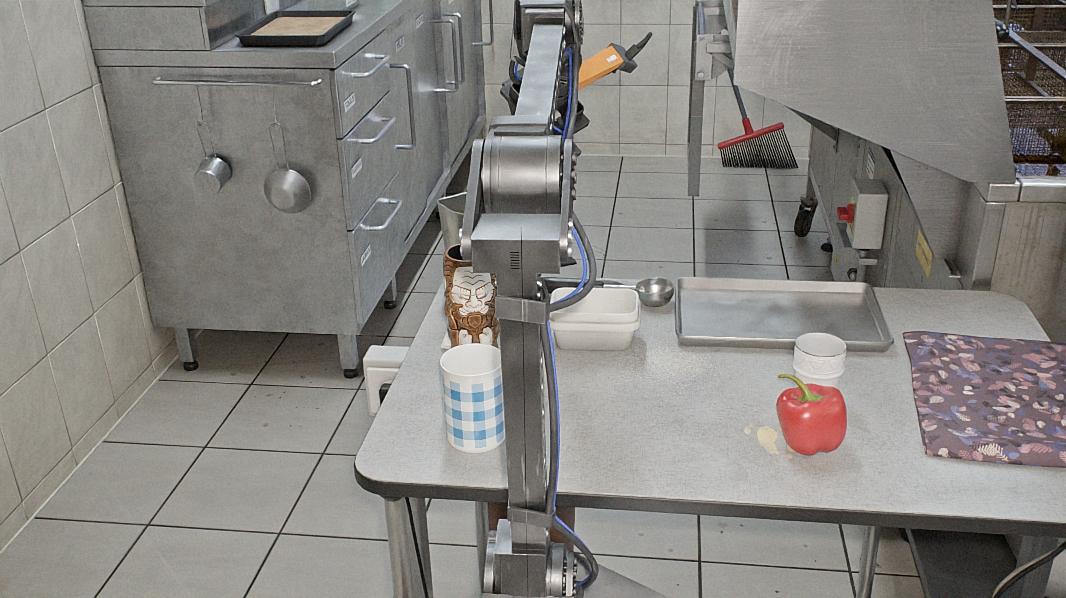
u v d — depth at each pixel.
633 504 1.144
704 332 1.472
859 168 2.587
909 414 1.274
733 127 4.373
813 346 1.307
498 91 4.434
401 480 1.175
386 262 2.910
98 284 2.537
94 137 2.498
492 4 4.276
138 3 2.403
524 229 0.803
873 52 1.468
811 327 1.479
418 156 3.327
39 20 2.269
